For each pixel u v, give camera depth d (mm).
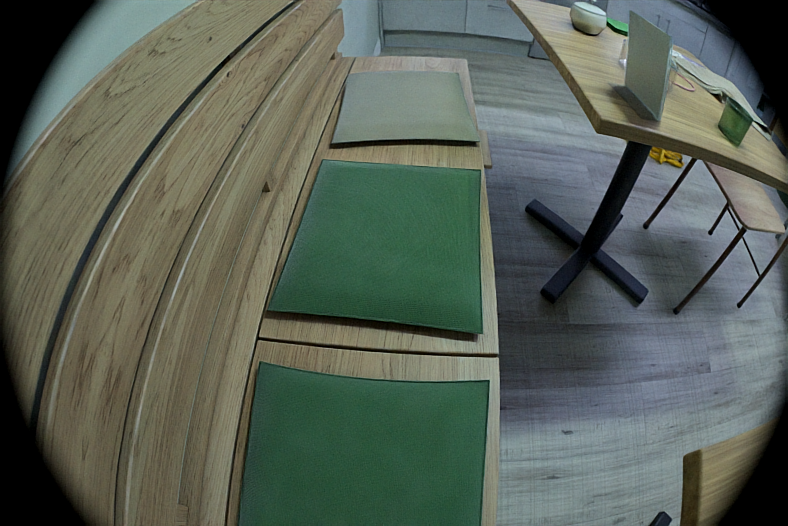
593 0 583
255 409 476
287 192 744
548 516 741
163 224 352
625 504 723
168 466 331
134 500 249
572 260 1141
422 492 400
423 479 410
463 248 609
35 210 161
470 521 380
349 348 563
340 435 443
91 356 234
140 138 287
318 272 587
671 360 962
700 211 1353
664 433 827
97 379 238
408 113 833
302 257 603
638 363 969
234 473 437
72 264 212
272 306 576
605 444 839
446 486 405
